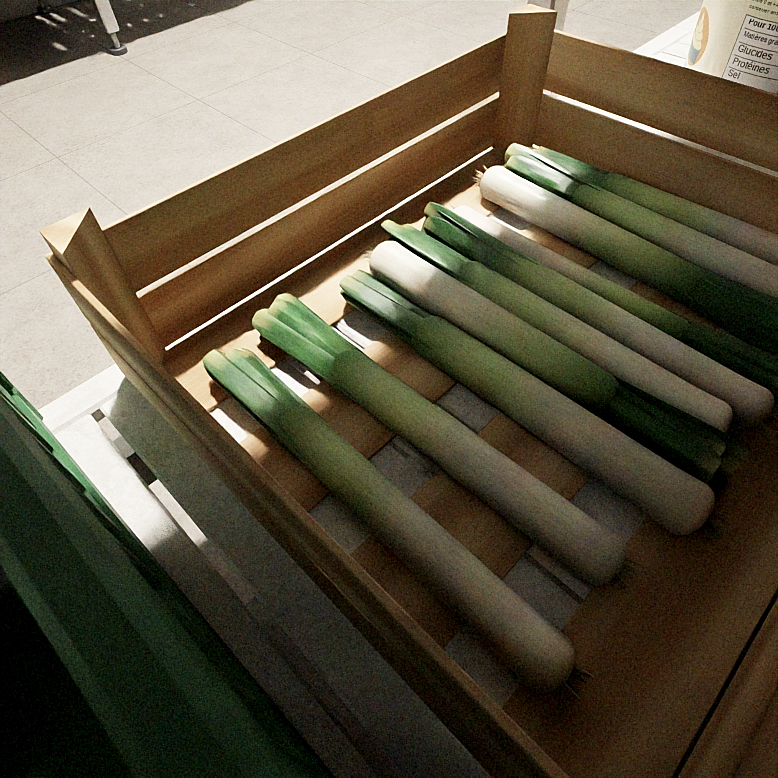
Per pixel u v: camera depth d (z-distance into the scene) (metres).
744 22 0.554
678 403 0.325
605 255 0.437
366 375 0.348
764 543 0.302
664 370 0.339
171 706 0.088
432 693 0.220
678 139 0.575
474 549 0.304
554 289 0.389
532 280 0.397
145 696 0.089
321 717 0.260
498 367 0.347
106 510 0.285
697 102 0.435
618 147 0.503
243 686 0.223
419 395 0.341
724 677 0.262
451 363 0.362
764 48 0.553
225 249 0.395
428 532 0.283
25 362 0.676
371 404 0.344
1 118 1.081
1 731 0.249
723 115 0.428
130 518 0.326
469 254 0.428
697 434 0.313
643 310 0.381
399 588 0.292
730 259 0.406
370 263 0.423
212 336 0.412
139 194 0.899
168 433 0.363
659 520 0.296
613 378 0.335
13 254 0.810
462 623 0.281
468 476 0.308
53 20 1.411
